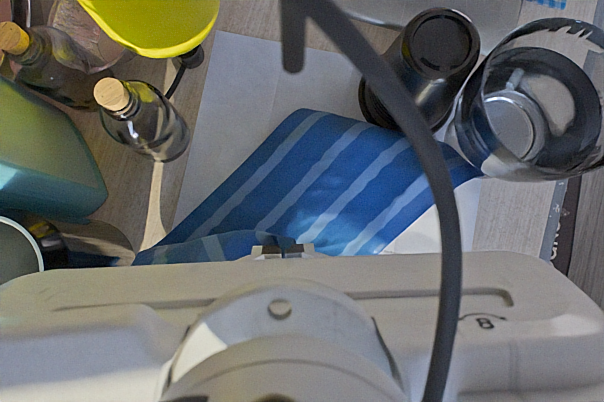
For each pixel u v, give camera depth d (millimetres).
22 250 306
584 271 1232
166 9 225
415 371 123
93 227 289
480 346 124
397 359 123
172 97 351
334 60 354
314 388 84
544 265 173
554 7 357
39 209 280
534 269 169
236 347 99
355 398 85
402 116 85
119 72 354
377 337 130
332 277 168
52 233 236
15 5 330
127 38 247
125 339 120
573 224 1238
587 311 138
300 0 69
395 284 161
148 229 339
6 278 292
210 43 357
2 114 241
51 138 287
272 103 350
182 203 341
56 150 286
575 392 123
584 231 1244
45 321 122
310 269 176
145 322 122
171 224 340
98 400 122
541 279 160
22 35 252
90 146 347
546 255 337
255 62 354
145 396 122
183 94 352
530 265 173
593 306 141
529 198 341
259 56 355
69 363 120
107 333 119
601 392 123
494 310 140
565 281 159
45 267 225
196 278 172
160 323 128
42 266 220
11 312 144
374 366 102
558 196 342
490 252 188
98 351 120
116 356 120
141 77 353
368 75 79
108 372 121
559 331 127
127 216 341
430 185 96
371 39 357
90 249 263
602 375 127
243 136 347
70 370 121
